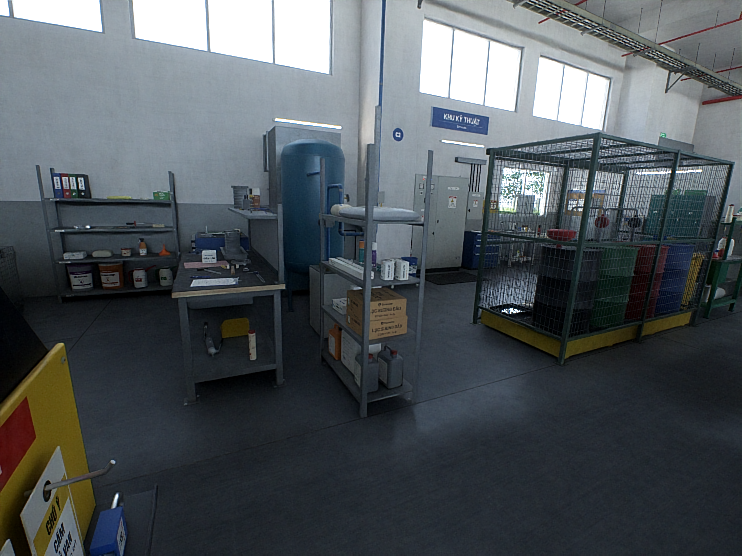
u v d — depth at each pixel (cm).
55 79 441.2
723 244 496.5
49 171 458.6
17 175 445.0
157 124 501.0
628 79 918.0
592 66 869.6
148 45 476.2
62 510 28.7
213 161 543.7
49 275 482.6
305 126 593.8
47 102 442.6
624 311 372.7
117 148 486.3
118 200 459.1
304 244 414.5
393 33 545.5
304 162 393.3
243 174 567.1
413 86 580.2
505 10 720.0
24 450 26.5
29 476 26.9
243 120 549.8
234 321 329.5
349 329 250.8
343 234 318.1
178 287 235.7
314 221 408.7
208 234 405.6
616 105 943.2
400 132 587.9
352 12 586.6
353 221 227.0
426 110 689.1
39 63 430.9
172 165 520.5
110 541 32.4
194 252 376.5
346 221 237.8
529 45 767.3
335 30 581.0
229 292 240.0
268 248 301.2
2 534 22.7
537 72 794.0
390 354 254.7
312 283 376.0
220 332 326.8
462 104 723.1
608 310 368.1
